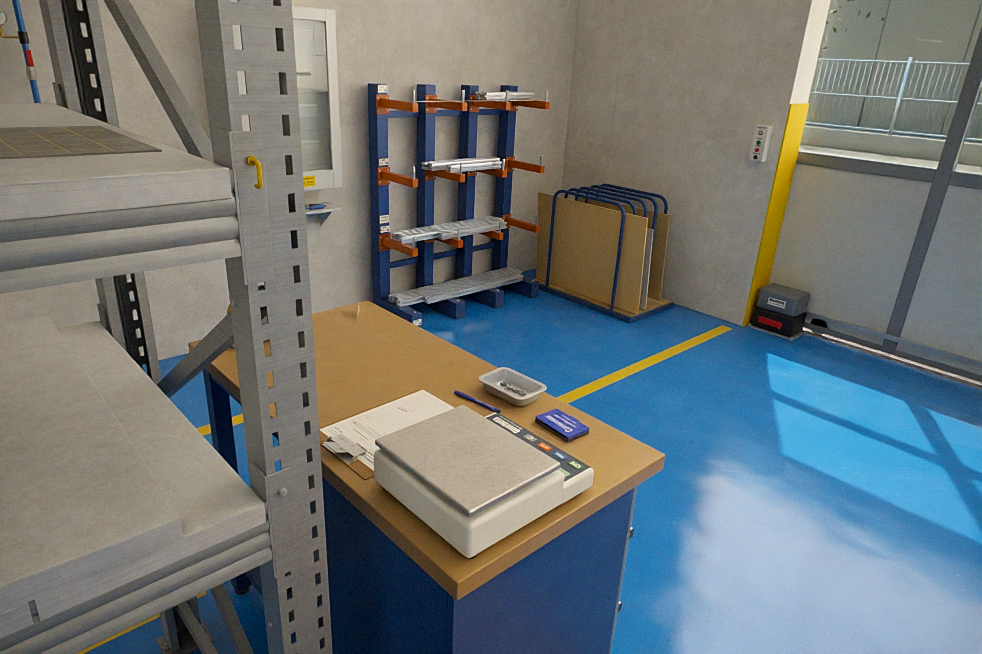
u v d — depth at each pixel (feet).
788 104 13.459
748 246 14.776
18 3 9.125
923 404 12.123
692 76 14.837
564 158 18.106
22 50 9.552
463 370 5.868
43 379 4.087
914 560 8.217
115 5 3.621
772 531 8.587
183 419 3.960
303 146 12.447
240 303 2.983
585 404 11.498
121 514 2.970
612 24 16.045
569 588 4.614
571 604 4.712
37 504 3.009
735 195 14.728
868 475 9.895
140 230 2.505
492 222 15.401
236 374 5.593
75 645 2.848
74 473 3.231
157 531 2.914
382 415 5.054
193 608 6.452
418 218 15.030
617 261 15.051
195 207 2.606
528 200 17.660
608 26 16.140
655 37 15.287
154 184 2.469
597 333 14.520
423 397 5.347
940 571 8.060
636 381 12.424
